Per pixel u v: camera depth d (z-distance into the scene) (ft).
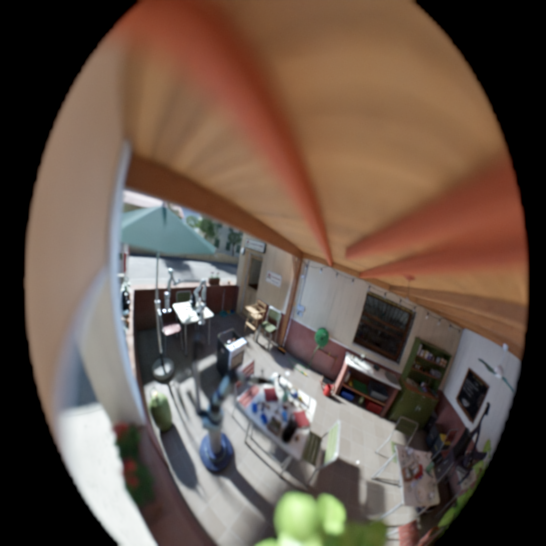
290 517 0.621
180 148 1.247
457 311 2.179
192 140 1.125
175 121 0.782
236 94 0.422
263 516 1.860
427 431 3.417
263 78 0.464
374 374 6.804
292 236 6.003
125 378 1.253
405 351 6.495
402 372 6.431
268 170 1.637
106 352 0.926
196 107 0.688
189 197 2.401
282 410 4.300
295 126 0.846
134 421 1.281
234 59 0.287
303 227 3.933
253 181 2.058
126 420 1.090
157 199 1.868
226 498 2.115
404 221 1.130
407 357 6.351
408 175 0.660
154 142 0.996
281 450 4.398
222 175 2.019
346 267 9.106
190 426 3.908
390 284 7.072
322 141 0.901
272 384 3.997
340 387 8.032
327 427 5.769
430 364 5.003
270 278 13.122
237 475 3.003
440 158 0.297
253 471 3.320
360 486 2.569
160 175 1.667
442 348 4.462
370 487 2.348
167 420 3.132
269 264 13.191
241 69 0.343
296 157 1.075
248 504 2.149
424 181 0.564
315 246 6.317
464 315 1.698
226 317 14.259
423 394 4.337
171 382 5.183
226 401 5.925
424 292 3.299
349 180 1.221
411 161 0.535
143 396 3.090
